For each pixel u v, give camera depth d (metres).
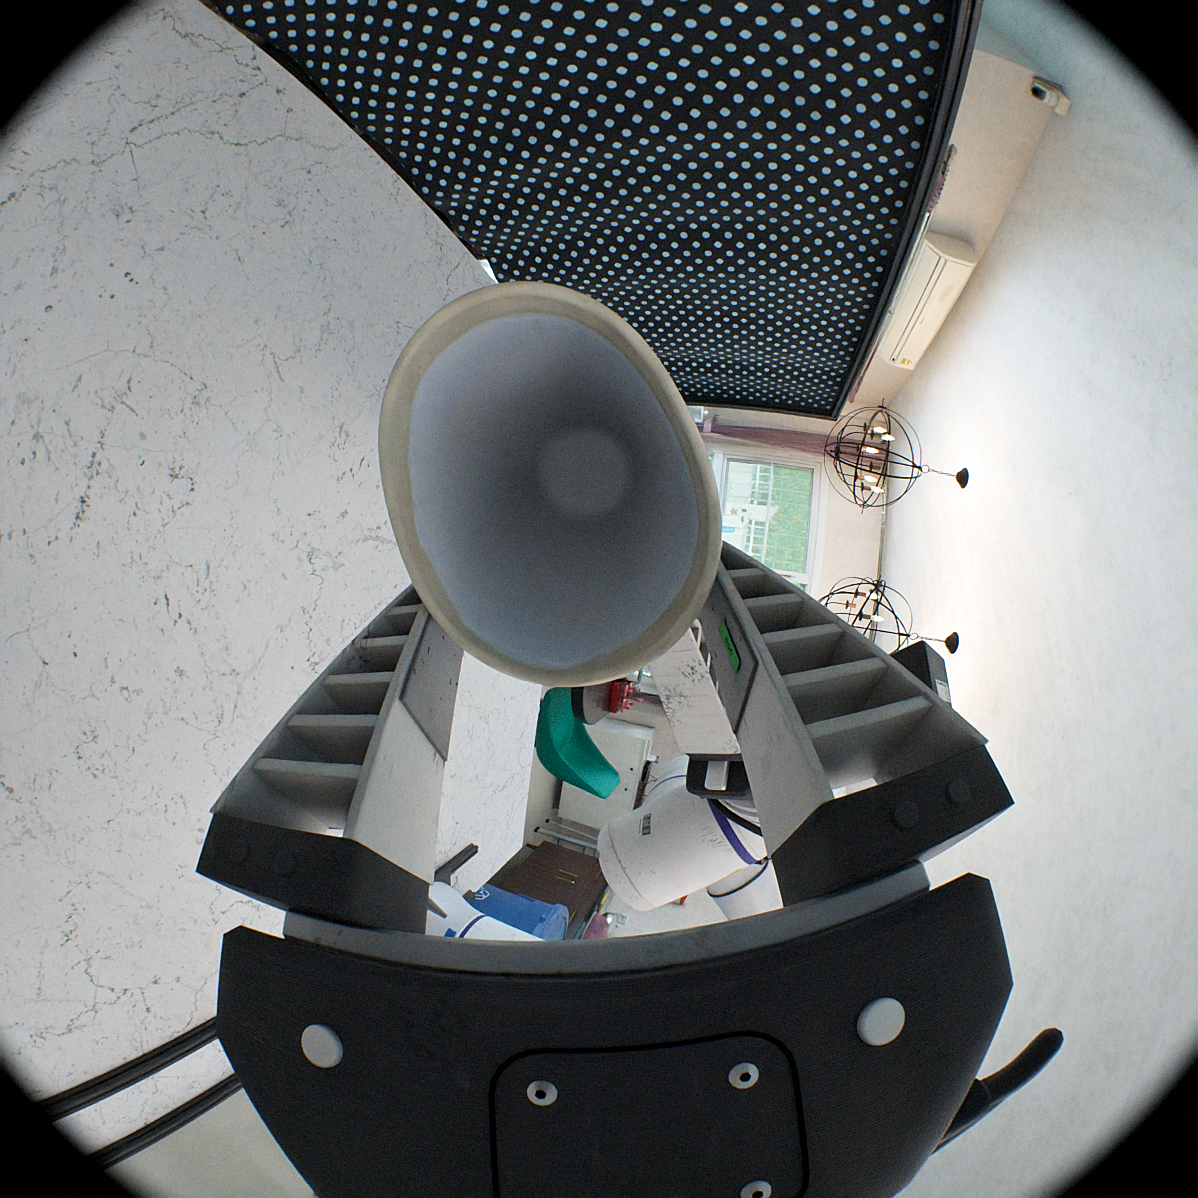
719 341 0.712
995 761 1.248
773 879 0.410
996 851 1.020
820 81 0.159
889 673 0.066
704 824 0.308
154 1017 0.125
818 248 0.407
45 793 0.114
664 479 0.123
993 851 1.039
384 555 0.522
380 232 0.358
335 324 0.358
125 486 0.194
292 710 0.069
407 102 0.223
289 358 0.320
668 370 0.879
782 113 0.213
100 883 0.141
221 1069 0.163
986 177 0.726
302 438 0.366
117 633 0.201
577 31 0.150
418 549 0.089
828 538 3.513
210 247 0.186
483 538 0.124
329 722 0.067
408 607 0.094
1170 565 0.433
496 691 0.866
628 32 0.149
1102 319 0.535
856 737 0.060
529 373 0.116
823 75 0.151
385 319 0.422
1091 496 0.803
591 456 0.176
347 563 0.463
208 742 0.293
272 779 0.060
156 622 0.240
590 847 3.364
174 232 0.145
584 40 0.162
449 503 0.107
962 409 1.828
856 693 0.070
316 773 0.058
